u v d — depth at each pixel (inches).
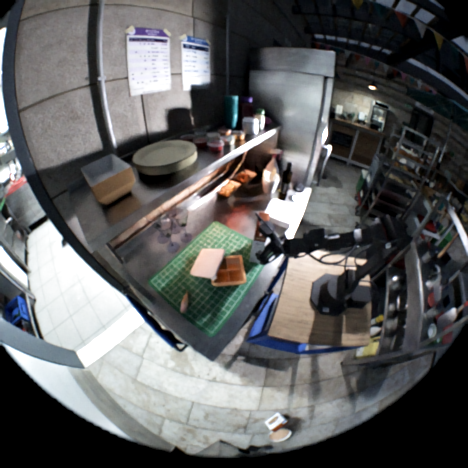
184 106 30.07
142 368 22.93
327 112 33.69
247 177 46.98
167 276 23.46
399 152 45.87
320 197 97.17
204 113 35.47
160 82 23.47
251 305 19.82
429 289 11.33
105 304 39.56
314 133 38.27
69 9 5.43
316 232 16.43
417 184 58.39
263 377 23.50
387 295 25.35
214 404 15.16
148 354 28.02
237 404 15.20
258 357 29.93
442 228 28.98
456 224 9.23
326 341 13.29
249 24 34.64
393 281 26.94
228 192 42.82
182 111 30.15
